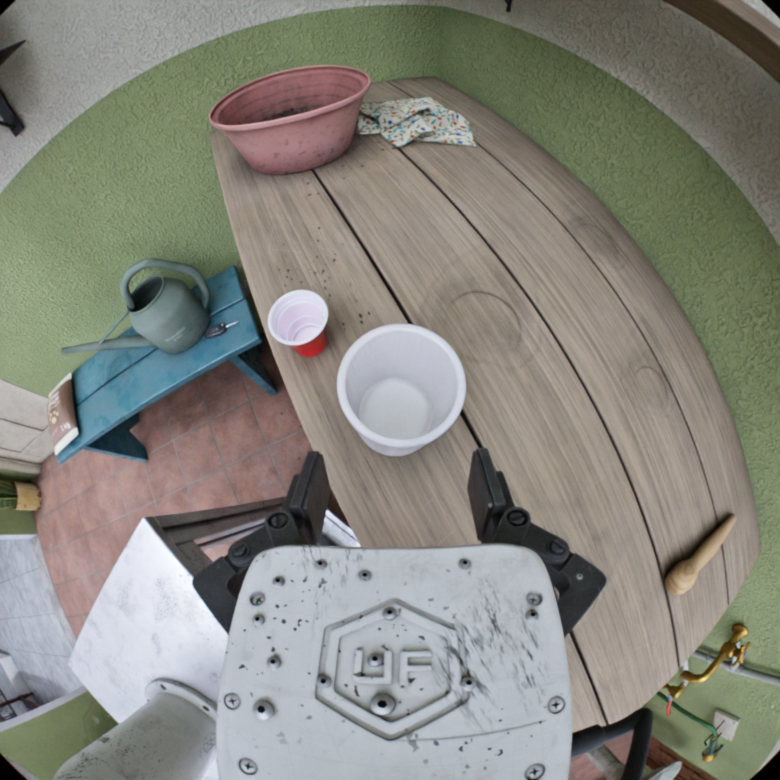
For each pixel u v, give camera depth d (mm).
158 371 724
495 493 125
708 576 215
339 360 291
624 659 195
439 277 319
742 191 150
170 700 150
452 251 330
